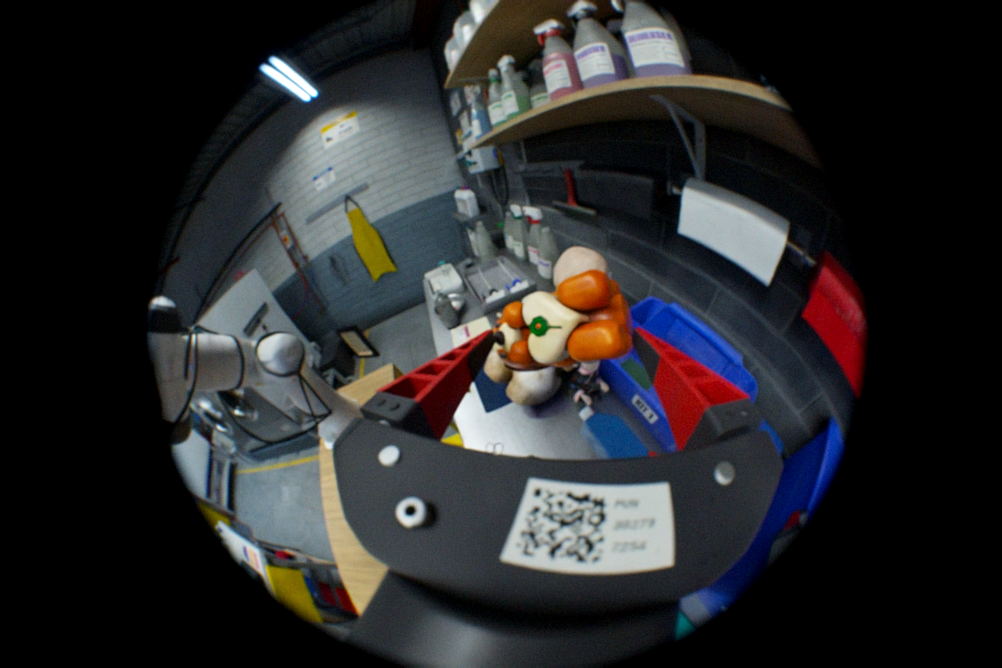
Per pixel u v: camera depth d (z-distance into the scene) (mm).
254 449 862
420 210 1917
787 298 140
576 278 117
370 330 2436
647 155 322
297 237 1357
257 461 900
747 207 131
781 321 165
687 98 77
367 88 721
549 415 450
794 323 128
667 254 440
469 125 1069
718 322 349
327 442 406
